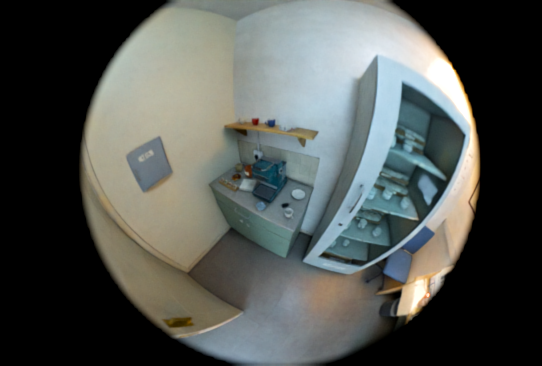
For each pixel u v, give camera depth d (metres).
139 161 0.362
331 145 0.829
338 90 0.611
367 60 0.386
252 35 0.578
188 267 0.811
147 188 0.436
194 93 0.648
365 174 0.380
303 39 0.488
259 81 0.825
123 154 0.255
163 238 0.582
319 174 0.997
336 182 0.948
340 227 0.568
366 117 0.359
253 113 1.015
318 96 0.698
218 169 1.153
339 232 0.590
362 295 0.566
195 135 0.806
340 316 0.404
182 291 0.305
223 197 1.019
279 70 0.709
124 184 0.276
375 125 0.287
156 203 0.553
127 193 0.299
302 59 0.592
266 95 0.869
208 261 1.026
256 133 1.111
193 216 0.934
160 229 0.568
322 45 0.468
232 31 0.550
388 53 0.255
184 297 0.248
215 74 0.725
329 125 0.765
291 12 0.334
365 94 0.374
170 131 0.586
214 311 0.297
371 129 0.301
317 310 0.559
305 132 0.764
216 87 0.803
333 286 0.807
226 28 0.477
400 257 0.556
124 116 0.194
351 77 0.517
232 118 1.121
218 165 1.140
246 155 1.315
